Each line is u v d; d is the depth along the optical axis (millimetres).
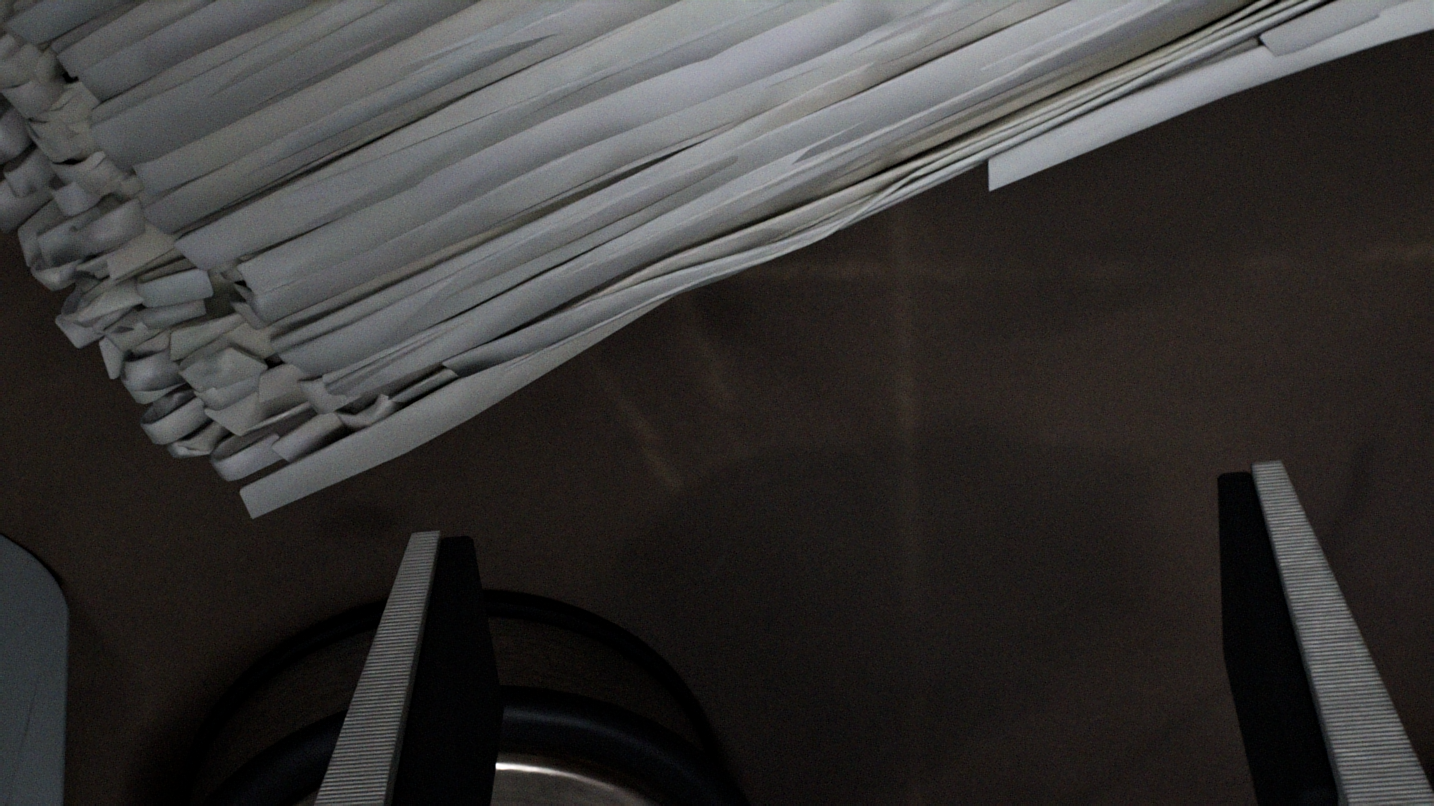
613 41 330
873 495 442
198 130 337
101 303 353
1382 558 460
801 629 456
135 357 364
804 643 457
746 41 330
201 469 426
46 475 424
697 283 354
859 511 444
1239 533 169
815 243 415
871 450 437
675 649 455
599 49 331
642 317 419
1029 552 452
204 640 444
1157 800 485
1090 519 449
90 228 345
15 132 341
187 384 371
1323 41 336
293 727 430
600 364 423
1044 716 471
